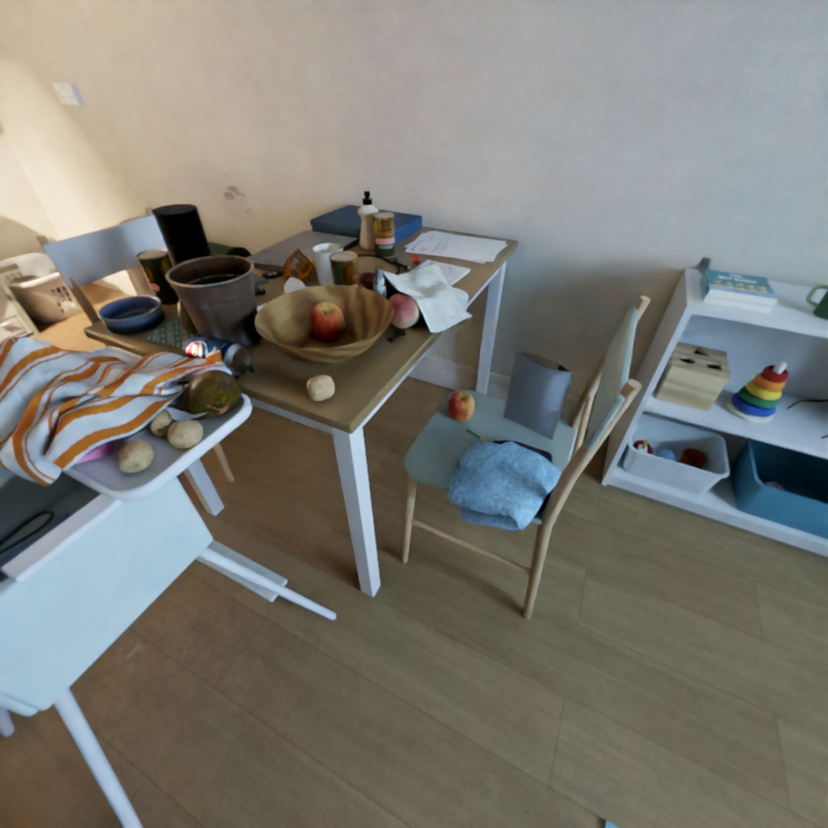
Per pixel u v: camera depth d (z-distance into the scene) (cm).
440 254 131.4
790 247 113.7
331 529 137.7
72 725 60.3
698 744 94.5
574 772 90.5
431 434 108.8
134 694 101.1
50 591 50.8
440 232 149.6
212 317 78.7
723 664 107.3
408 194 152.9
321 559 129.3
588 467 160.1
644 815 85.4
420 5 118.3
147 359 73.5
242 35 145.5
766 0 90.9
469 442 106.6
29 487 74.3
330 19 130.5
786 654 109.2
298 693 101.6
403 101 135.1
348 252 99.5
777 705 100.4
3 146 240.3
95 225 251.7
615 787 88.7
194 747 93.3
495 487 87.1
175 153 190.6
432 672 105.3
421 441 106.8
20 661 50.0
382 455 164.2
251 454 164.1
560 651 109.4
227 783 88.7
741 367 134.5
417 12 119.6
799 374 128.2
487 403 119.1
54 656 53.7
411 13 120.3
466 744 94.1
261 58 147.3
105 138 204.7
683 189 116.6
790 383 130.8
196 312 78.3
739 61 97.8
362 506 91.5
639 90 108.5
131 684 102.8
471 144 133.7
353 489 87.1
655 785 89.0
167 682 103.2
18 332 228.4
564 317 154.3
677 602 119.7
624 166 119.4
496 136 129.2
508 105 123.1
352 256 97.5
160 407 62.6
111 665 106.0
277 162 169.5
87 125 204.9
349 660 107.3
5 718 90.7
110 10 162.4
